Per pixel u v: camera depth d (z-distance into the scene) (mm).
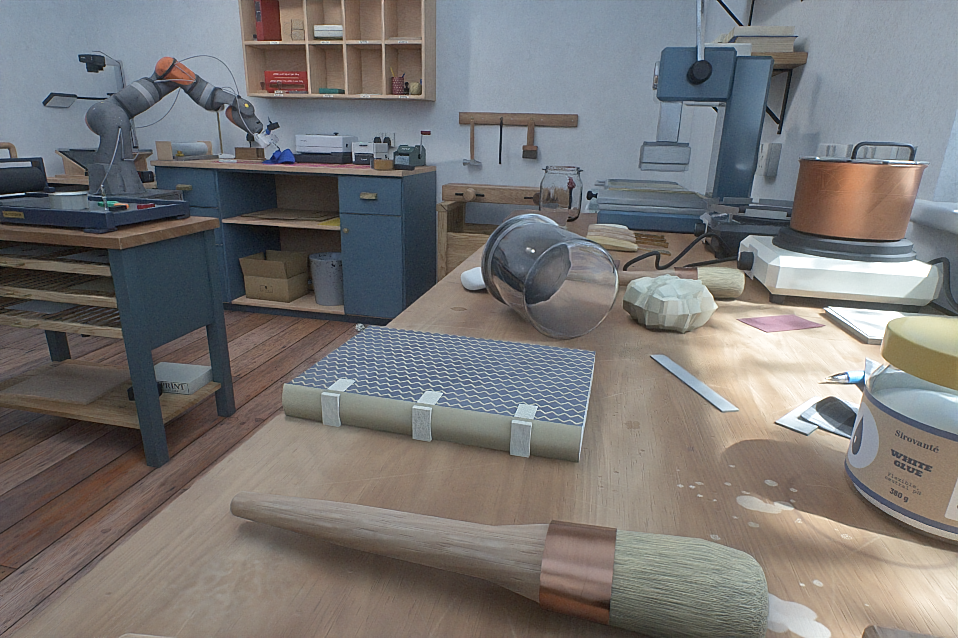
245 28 3359
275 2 3414
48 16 3544
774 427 390
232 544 265
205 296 2038
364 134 3600
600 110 3258
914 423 273
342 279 3393
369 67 3458
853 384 465
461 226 3554
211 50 3648
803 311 666
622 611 209
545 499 305
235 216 3431
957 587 251
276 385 2520
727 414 407
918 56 841
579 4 3116
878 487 293
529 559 223
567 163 3387
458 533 239
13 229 1697
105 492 1747
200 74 3714
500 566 228
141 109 2924
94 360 2726
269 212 3526
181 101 3802
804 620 232
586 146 3334
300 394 376
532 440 341
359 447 350
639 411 408
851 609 238
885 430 287
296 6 3440
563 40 3188
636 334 570
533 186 3471
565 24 3161
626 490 315
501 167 3478
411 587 243
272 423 375
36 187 2034
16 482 1781
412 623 225
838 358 521
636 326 594
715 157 1249
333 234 3837
